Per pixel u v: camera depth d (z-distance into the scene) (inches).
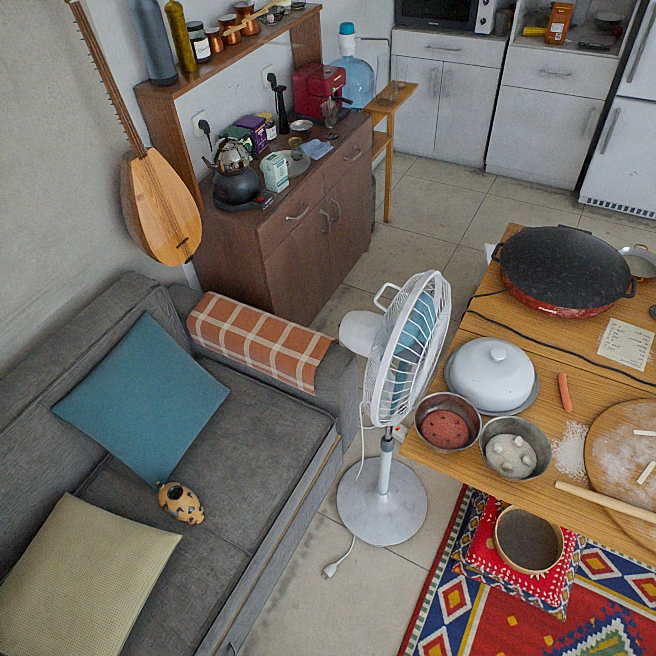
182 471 61.72
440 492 75.21
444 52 117.16
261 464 61.85
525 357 49.40
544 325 55.58
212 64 63.83
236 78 77.10
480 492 72.60
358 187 93.93
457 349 53.72
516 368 47.78
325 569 68.37
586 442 45.05
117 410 56.49
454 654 60.77
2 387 53.31
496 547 62.88
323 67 83.53
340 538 71.59
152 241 62.43
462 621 63.15
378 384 40.60
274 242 72.80
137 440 57.78
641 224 115.28
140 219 59.97
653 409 46.68
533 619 62.71
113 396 56.58
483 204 124.62
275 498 58.84
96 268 65.27
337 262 97.00
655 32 90.12
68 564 50.31
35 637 46.30
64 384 55.38
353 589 66.87
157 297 64.69
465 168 136.61
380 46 118.17
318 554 70.28
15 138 50.38
